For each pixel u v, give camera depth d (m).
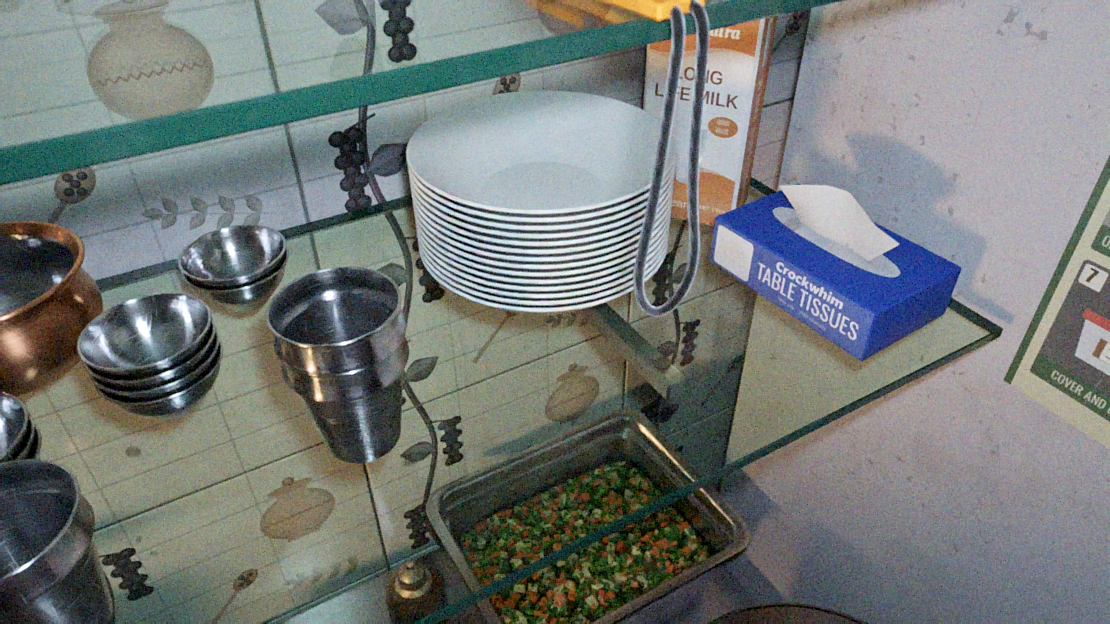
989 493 0.688
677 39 0.279
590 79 0.821
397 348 0.453
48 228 0.576
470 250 0.534
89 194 0.633
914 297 0.564
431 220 0.552
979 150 0.594
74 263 0.542
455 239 0.561
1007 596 0.707
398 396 0.480
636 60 0.838
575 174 0.622
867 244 0.587
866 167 0.691
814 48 0.699
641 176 0.576
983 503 0.697
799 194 0.620
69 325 0.533
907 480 0.769
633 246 0.546
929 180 0.639
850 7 0.653
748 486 1.021
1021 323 0.609
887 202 0.683
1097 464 0.592
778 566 1.020
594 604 0.928
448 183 0.577
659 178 0.312
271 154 0.691
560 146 0.643
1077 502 0.616
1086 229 0.543
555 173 0.624
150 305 0.529
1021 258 0.592
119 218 0.655
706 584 0.982
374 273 0.472
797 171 0.765
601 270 0.595
